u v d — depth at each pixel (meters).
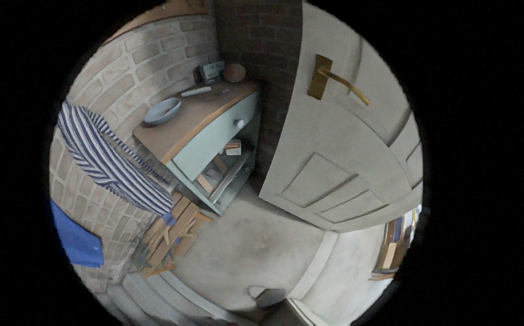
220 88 0.365
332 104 0.199
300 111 0.282
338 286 0.501
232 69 0.321
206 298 0.645
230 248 0.893
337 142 0.274
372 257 0.491
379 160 0.176
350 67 0.084
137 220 0.501
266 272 0.768
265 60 0.332
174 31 0.137
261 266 0.800
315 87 0.190
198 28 0.183
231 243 0.914
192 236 0.811
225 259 0.847
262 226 0.968
